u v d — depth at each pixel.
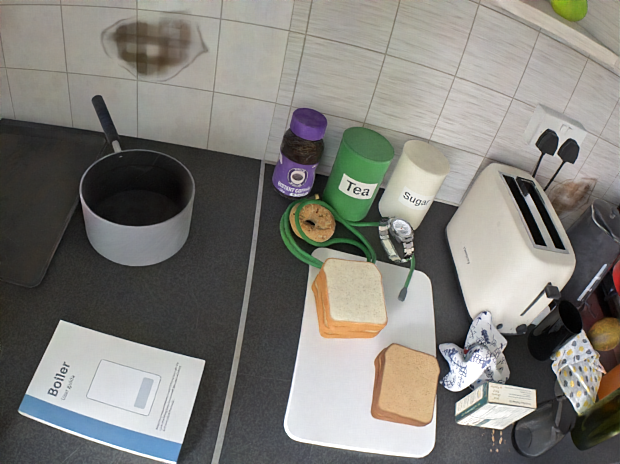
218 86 0.786
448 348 0.528
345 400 0.503
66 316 0.615
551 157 0.622
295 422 0.487
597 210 0.478
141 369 0.541
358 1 0.592
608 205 0.479
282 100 0.767
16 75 0.883
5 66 0.873
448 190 0.777
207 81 0.785
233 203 0.785
